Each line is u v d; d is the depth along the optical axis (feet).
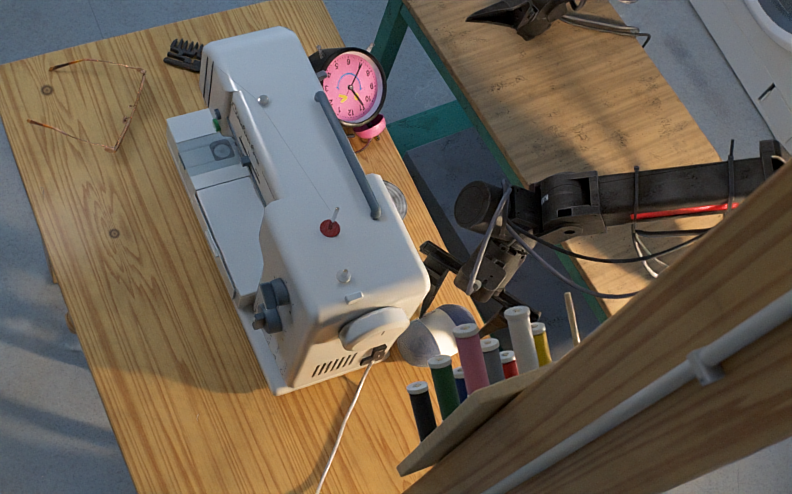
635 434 1.879
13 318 6.960
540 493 2.346
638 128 5.703
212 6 8.204
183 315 4.660
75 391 6.851
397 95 8.190
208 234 4.592
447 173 7.045
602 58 5.844
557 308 6.807
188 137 4.722
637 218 4.218
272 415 4.560
